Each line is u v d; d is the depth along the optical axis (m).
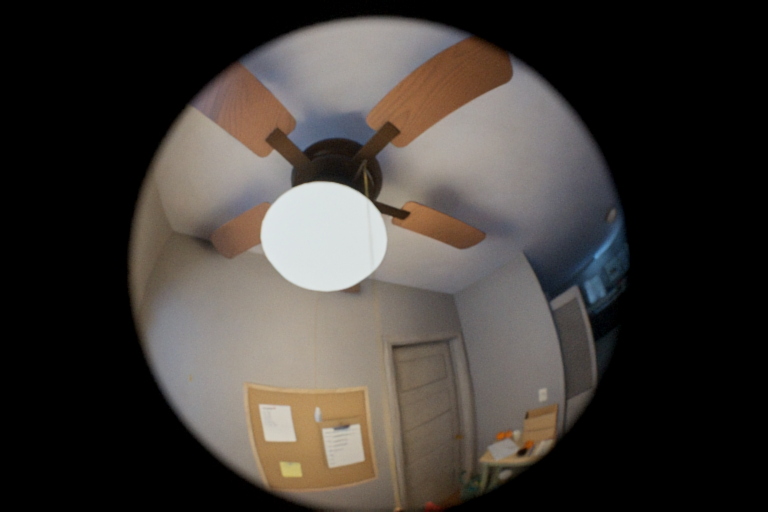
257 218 0.351
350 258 0.200
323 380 0.658
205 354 0.374
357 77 0.229
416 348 1.190
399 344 1.011
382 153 0.462
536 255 1.163
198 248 0.555
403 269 1.123
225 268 0.639
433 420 0.861
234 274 0.662
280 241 0.171
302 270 0.201
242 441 0.227
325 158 0.251
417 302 1.316
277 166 0.433
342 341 0.833
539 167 0.422
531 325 0.861
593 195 0.390
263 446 0.269
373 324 0.997
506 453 0.323
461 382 1.131
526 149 0.369
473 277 1.380
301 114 0.301
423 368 1.124
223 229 0.352
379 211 0.391
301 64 0.151
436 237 0.509
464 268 1.206
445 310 1.467
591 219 0.625
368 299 1.080
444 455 0.658
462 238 0.507
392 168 0.515
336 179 0.265
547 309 0.770
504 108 0.254
